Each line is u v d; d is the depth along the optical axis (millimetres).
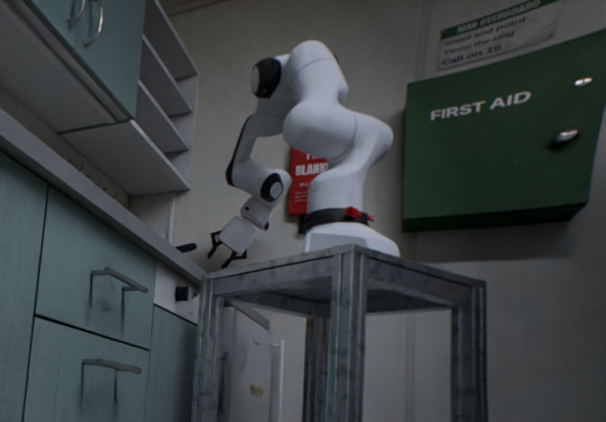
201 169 2332
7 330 759
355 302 976
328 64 1328
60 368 879
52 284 854
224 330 1613
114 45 1668
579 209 1637
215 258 2236
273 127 1656
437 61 1948
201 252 2270
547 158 1645
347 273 986
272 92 1498
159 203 2405
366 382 1892
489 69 1749
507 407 1699
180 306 1343
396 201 1936
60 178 820
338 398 972
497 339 1735
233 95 2314
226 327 1611
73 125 1883
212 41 2405
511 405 1696
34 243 811
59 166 817
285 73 1445
